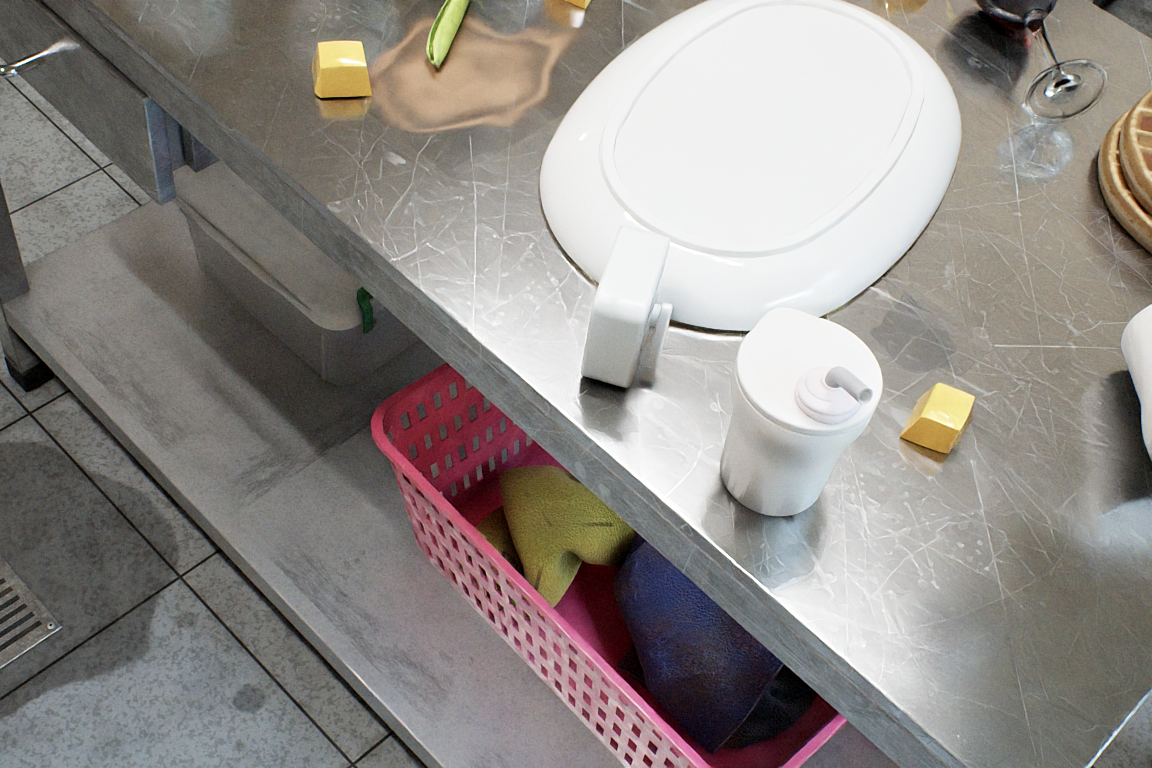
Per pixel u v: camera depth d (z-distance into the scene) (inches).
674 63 38.24
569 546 55.41
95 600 62.66
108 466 66.93
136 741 58.98
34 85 44.73
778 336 29.36
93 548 64.21
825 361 29.09
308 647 62.49
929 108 38.45
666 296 33.90
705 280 33.85
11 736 58.50
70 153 79.06
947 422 32.05
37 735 58.65
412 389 53.90
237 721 60.01
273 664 61.78
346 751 59.79
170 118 41.41
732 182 35.65
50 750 58.33
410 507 55.50
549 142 37.34
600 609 57.96
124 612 62.47
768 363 28.88
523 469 58.22
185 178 61.97
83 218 76.24
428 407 55.12
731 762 54.54
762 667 53.13
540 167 36.75
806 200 35.56
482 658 56.13
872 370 29.09
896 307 35.29
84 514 65.22
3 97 81.13
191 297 65.59
